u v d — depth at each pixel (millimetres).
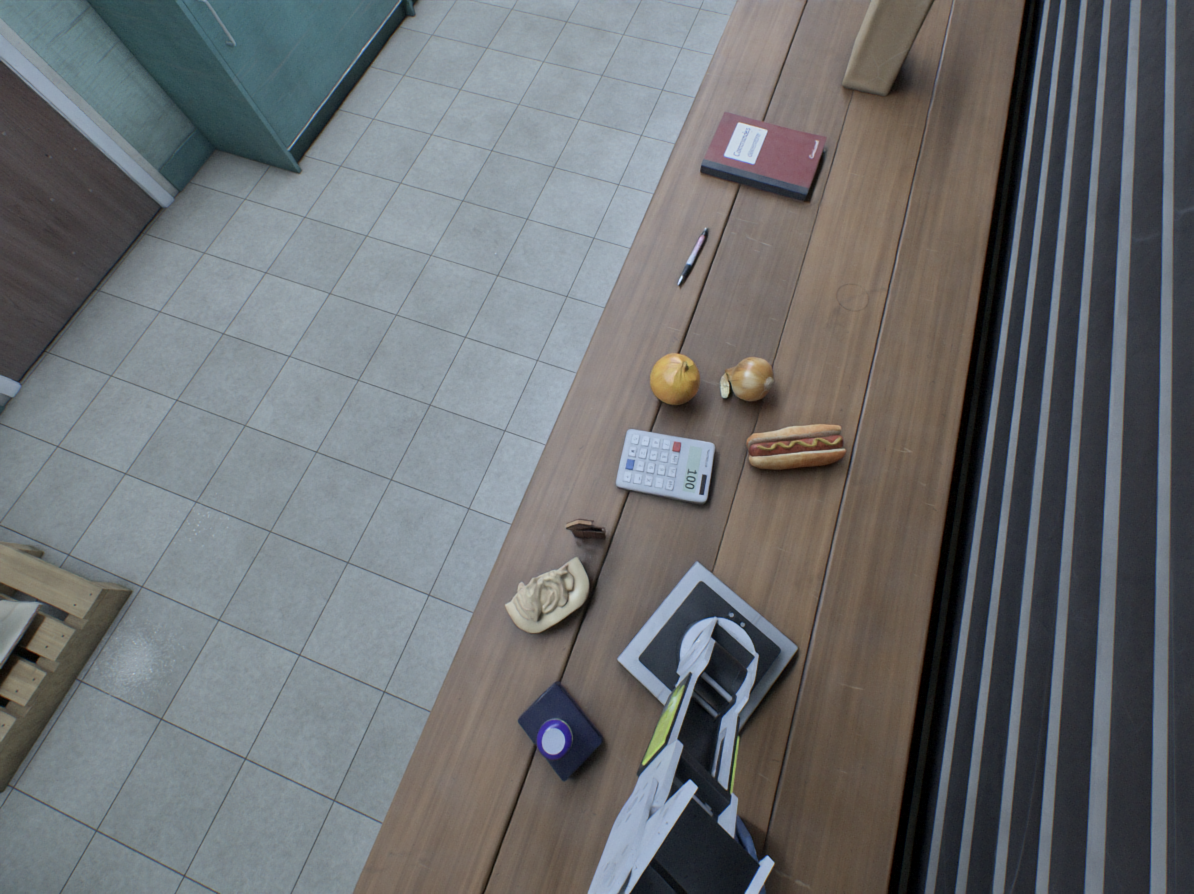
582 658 745
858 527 800
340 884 1414
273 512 1768
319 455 1834
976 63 1135
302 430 1868
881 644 744
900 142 1062
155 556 1725
